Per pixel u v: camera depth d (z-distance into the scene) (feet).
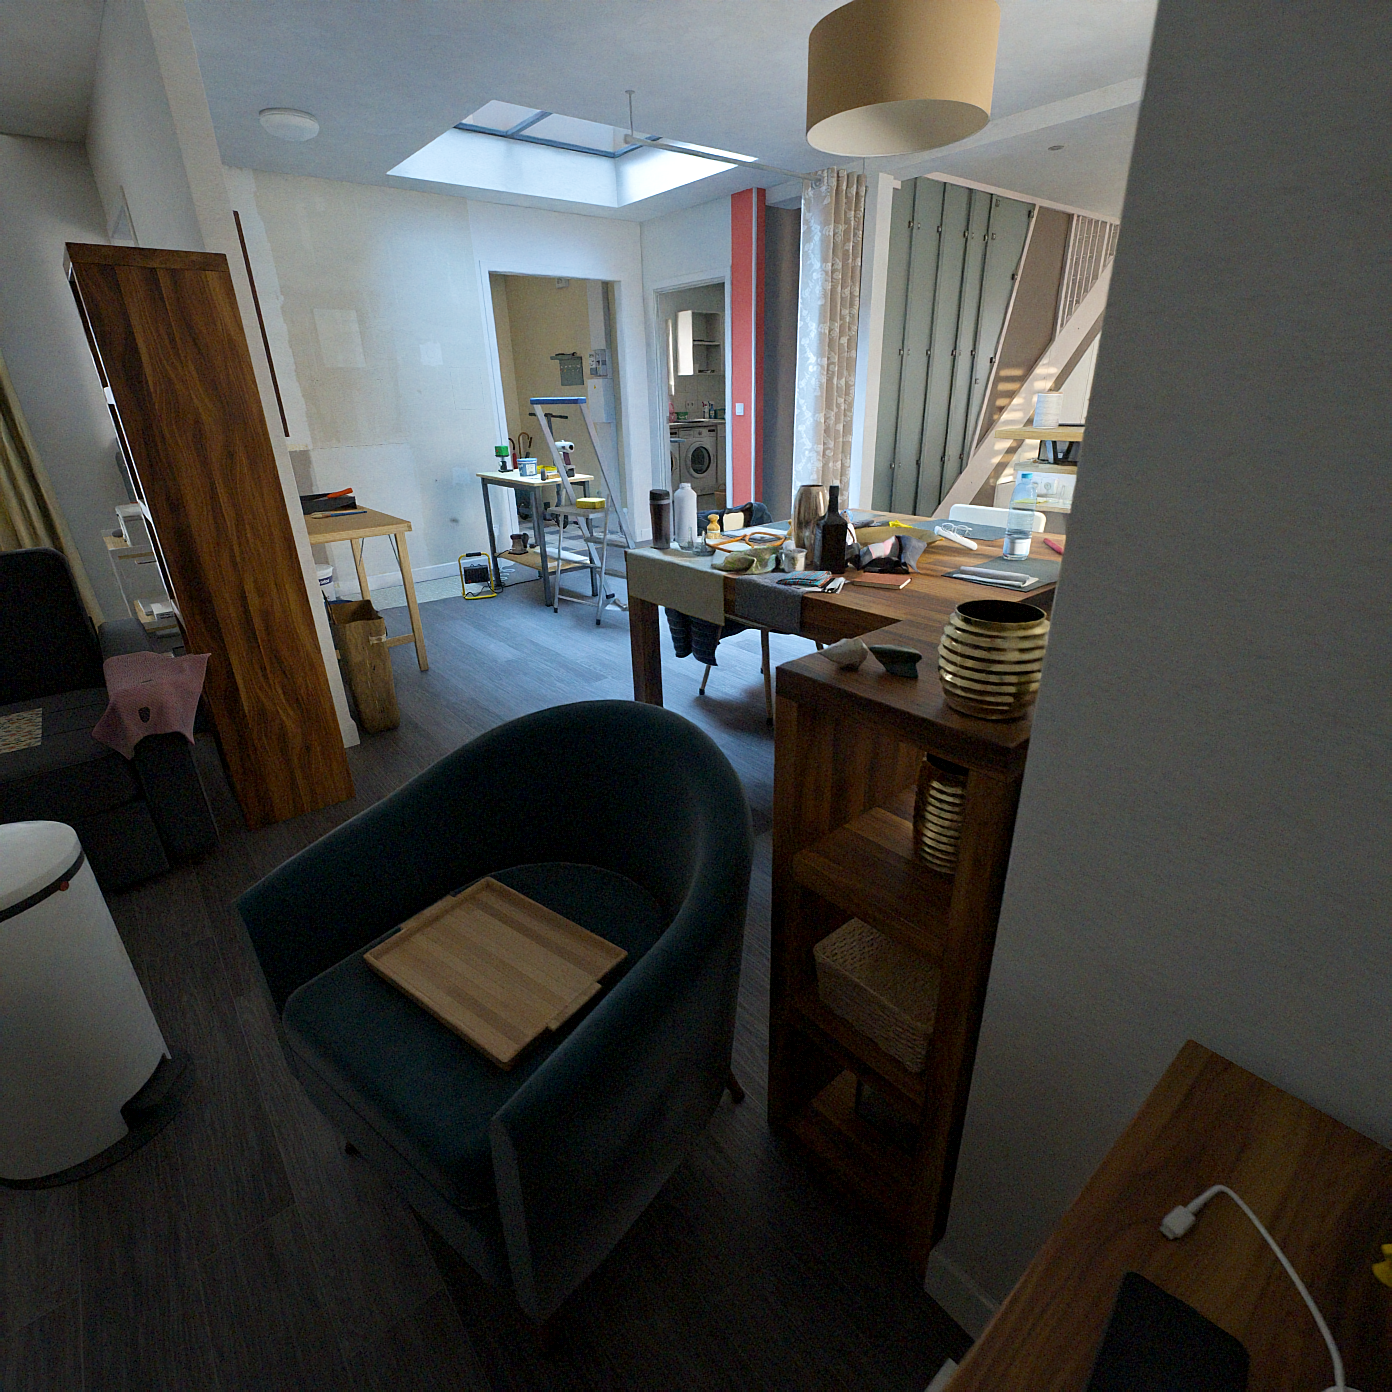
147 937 6.387
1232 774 2.061
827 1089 4.676
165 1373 3.519
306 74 9.957
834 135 7.322
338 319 15.576
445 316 16.905
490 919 4.286
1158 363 1.936
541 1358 3.536
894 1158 4.250
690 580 8.096
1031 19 8.992
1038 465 12.439
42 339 12.709
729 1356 3.524
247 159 13.421
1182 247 1.831
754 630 13.925
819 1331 3.607
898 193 15.009
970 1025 3.145
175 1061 4.908
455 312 17.018
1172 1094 2.048
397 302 16.195
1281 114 1.631
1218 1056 2.157
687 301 30.187
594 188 17.254
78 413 13.274
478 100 11.008
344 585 17.142
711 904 3.409
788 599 6.973
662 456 21.368
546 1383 3.446
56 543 13.528
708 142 13.198
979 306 17.765
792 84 10.744
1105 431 2.077
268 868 7.279
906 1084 3.584
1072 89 11.226
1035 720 2.481
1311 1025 2.077
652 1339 3.595
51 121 11.358
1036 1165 3.007
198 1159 4.507
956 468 19.151
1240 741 2.024
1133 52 9.995
